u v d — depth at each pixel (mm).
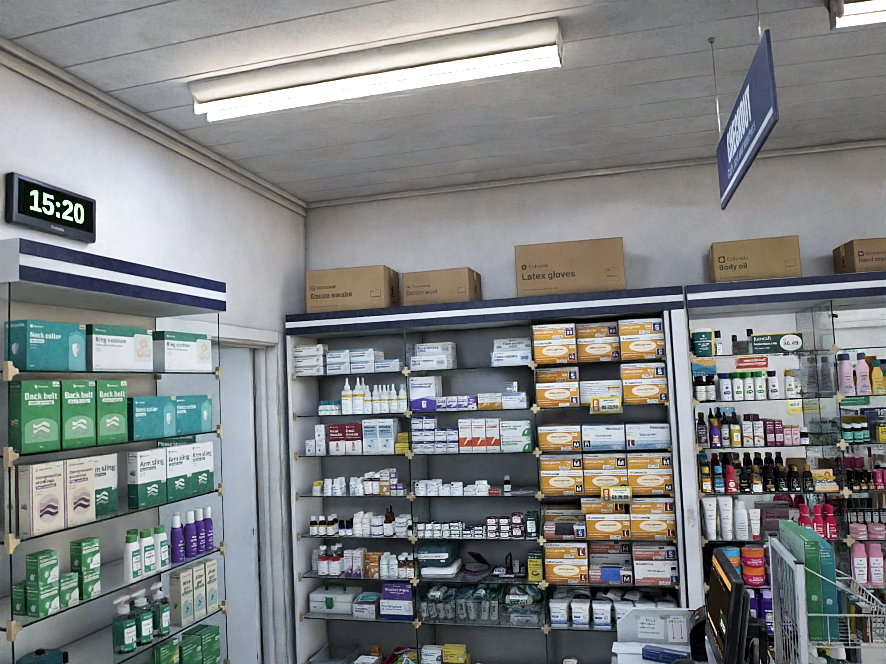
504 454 3503
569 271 3190
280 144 2931
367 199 3777
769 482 2916
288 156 3087
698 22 2047
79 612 2050
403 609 3289
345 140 2922
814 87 2544
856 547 2831
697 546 2929
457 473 3558
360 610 3353
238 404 3457
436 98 2532
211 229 2970
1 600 1801
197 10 1863
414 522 3599
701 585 2931
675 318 3011
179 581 2125
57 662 1791
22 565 1873
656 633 2261
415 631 3561
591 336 3216
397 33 2047
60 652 1806
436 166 3327
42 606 1628
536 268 3225
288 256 3665
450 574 3253
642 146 3154
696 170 3372
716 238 3329
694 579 2923
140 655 2279
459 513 3542
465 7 1918
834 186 3207
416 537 3272
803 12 1997
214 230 2992
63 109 2174
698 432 3028
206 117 2376
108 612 2160
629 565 3130
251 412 3445
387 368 3385
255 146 2939
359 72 2177
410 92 2470
